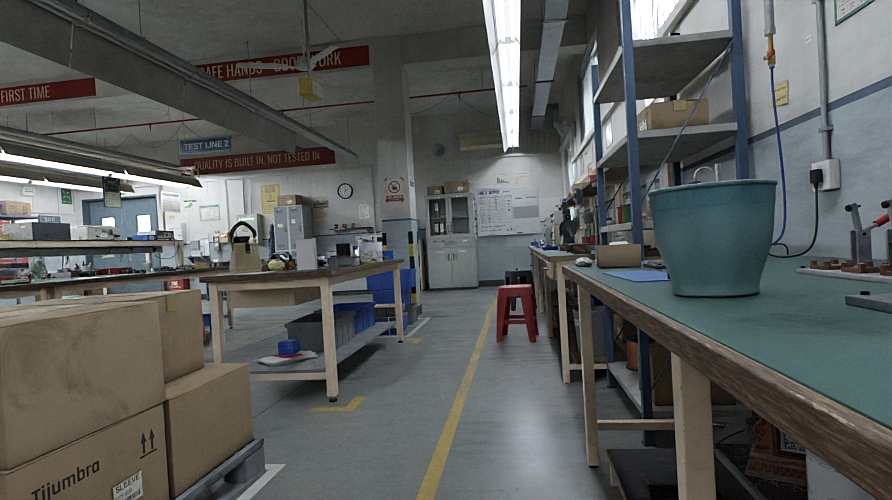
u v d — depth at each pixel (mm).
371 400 2841
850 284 812
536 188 9588
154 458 1435
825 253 1526
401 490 1768
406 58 6050
